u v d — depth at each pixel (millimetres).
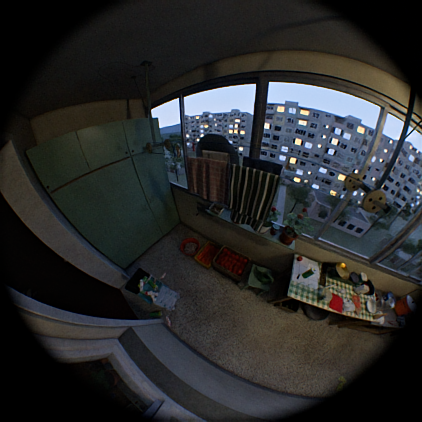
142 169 1330
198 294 1330
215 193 621
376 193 172
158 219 1886
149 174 1455
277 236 1066
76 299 585
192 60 514
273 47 303
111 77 433
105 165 902
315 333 656
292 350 574
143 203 1529
